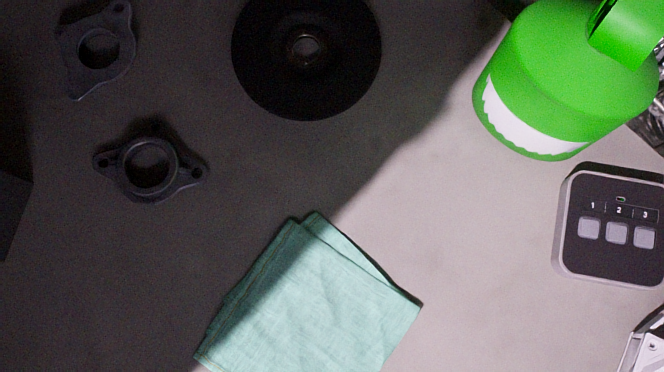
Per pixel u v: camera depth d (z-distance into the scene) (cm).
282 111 57.8
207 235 57.0
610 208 55.3
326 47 59.3
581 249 54.6
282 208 57.4
